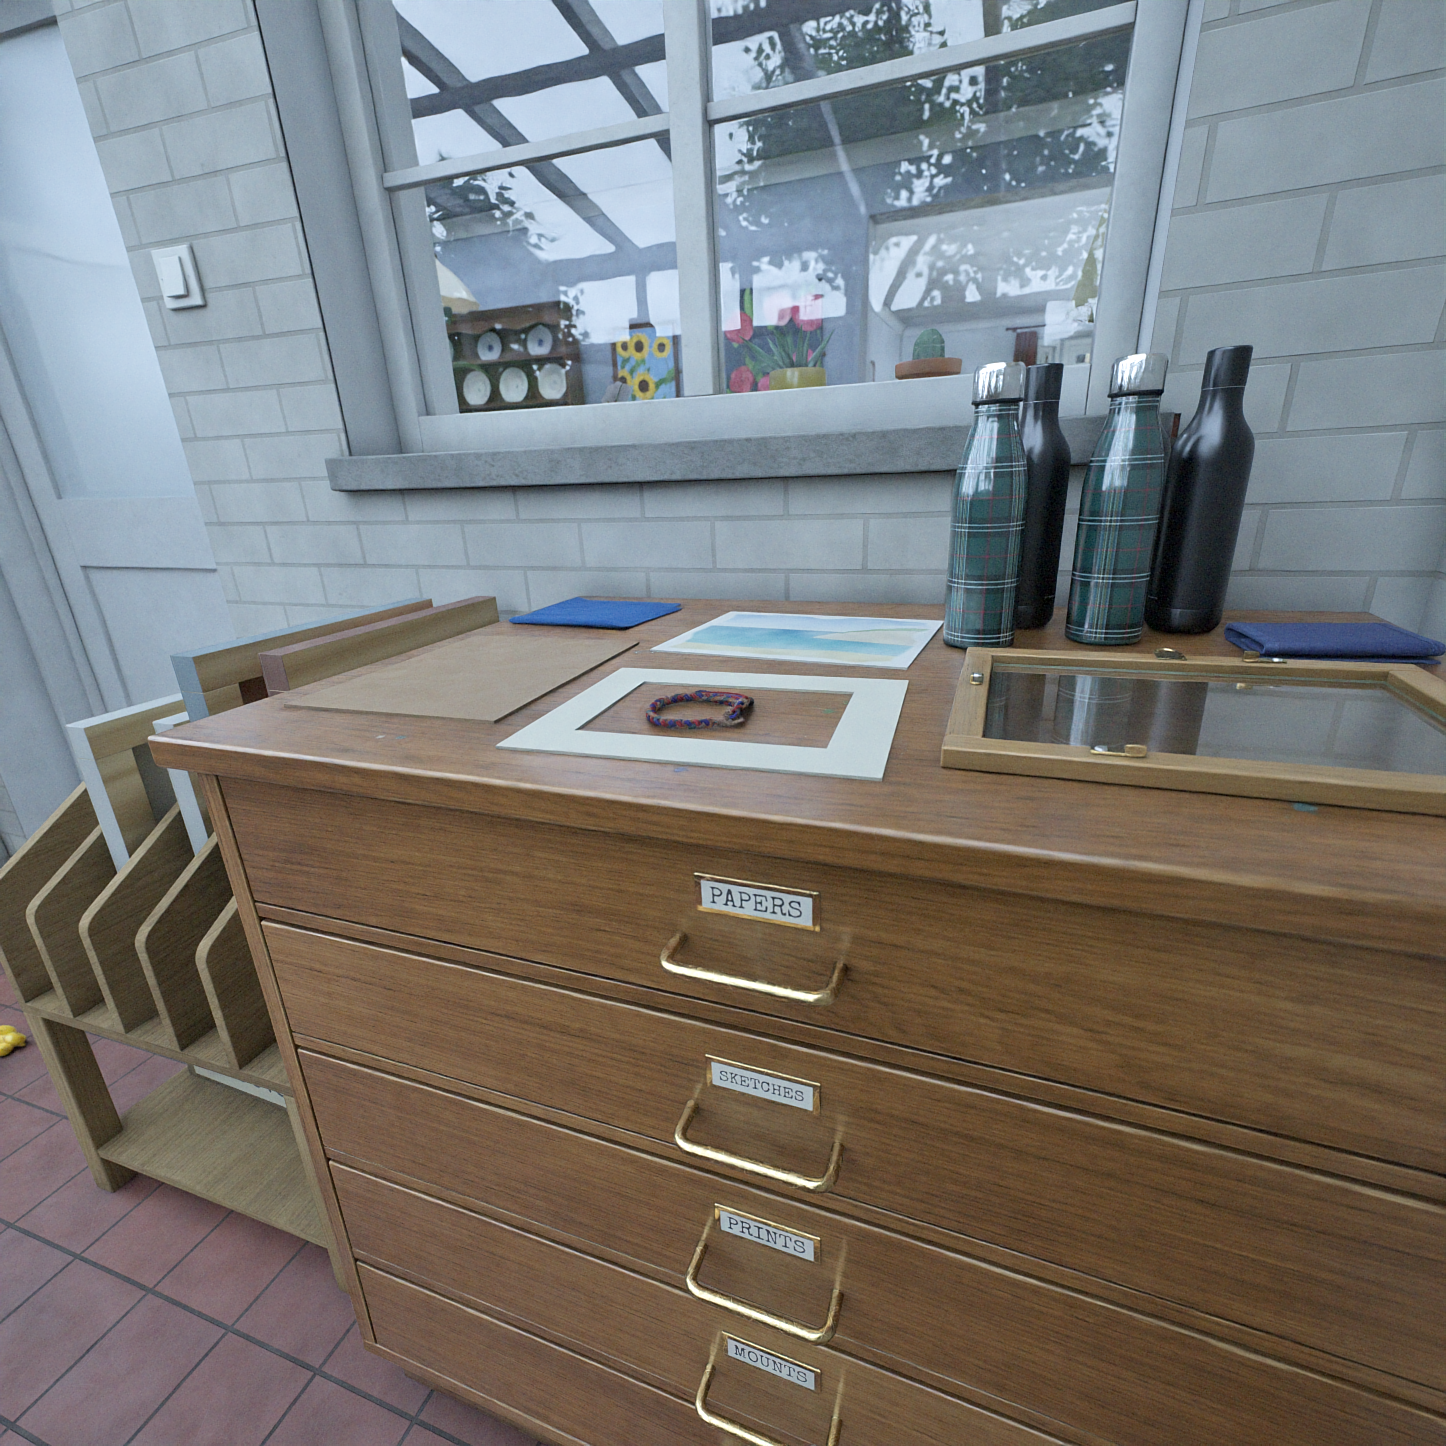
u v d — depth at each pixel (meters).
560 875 0.525
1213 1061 0.401
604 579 1.176
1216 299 0.805
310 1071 0.725
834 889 0.449
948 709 0.585
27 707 2.051
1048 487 0.773
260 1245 1.094
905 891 0.433
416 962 0.614
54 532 2.006
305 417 1.276
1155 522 0.711
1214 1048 0.399
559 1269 0.685
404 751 0.546
